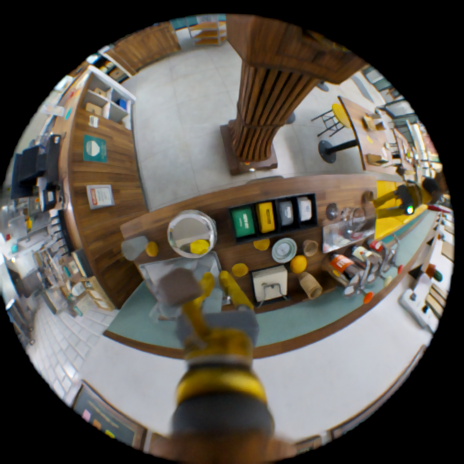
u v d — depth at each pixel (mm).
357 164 967
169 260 460
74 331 331
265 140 688
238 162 984
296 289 513
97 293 532
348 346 187
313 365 200
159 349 361
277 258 444
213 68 617
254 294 518
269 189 380
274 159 995
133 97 686
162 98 812
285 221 380
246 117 434
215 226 383
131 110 821
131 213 995
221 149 1096
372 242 363
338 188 355
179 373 266
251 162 963
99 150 541
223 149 1095
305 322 363
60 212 357
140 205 1141
